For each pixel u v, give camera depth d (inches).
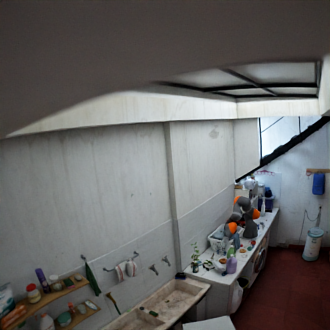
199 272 94.05
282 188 153.63
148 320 69.83
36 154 48.94
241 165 139.42
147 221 82.26
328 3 2.58
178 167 92.68
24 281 42.38
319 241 123.06
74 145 58.32
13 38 2.83
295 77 62.08
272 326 82.02
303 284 105.43
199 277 90.24
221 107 111.09
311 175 137.93
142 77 8.19
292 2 2.55
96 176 64.47
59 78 6.30
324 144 128.67
